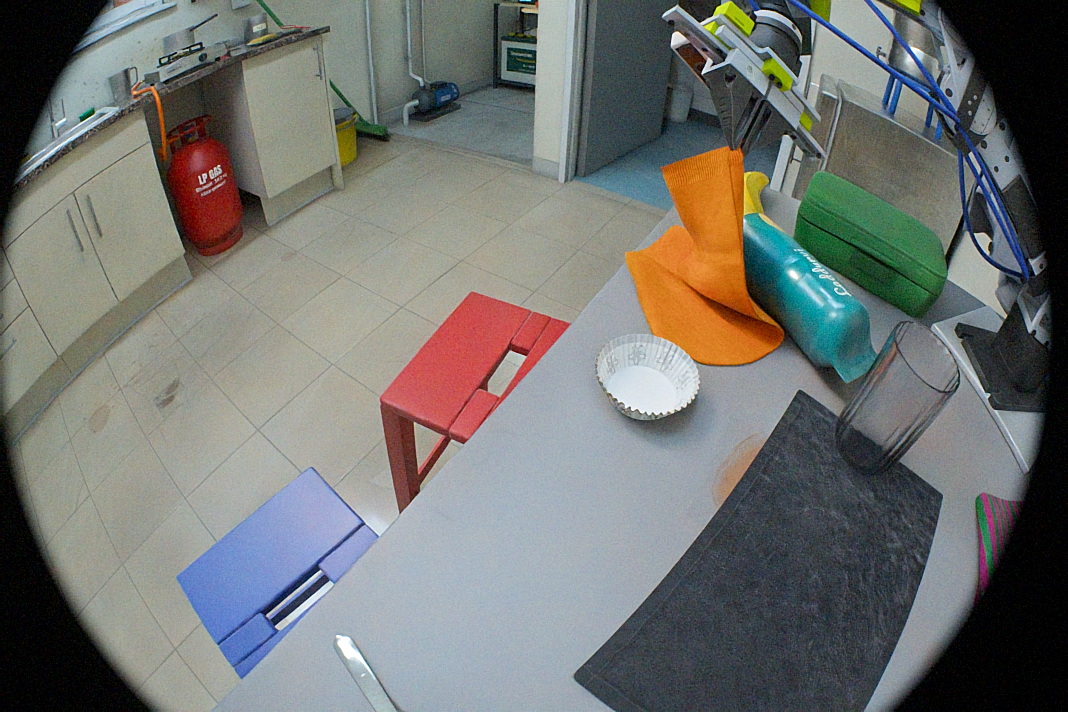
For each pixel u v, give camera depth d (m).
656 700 0.182
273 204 1.887
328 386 1.282
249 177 1.784
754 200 0.501
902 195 0.906
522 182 2.176
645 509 0.273
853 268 0.443
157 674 0.600
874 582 0.212
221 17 1.495
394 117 2.819
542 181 2.189
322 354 1.370
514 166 2.309
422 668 0.199
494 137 2.602
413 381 0.694
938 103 0.249
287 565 0.475
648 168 2.363
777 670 0.184
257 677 0.178
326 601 0.222
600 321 0.393
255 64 1.412
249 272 1.668
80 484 0.916
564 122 1.975
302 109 1.720
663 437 0.312
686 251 0.451
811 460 0.287
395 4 2.329
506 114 2.922
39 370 1.005
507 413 0.325
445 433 0.644
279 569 0.469
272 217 1.913
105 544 0.808
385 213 1.962
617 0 1.719
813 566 0.230
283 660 0.190
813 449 0.294
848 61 1.141
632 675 0.194
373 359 1.362
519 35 3.057
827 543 0.240
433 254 1.741
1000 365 0.331
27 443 0.955
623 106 2.206
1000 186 0.250
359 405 1.240
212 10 1.430
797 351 0.372
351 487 1.061
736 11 0.302
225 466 1.062
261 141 1.623
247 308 1.514
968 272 0.777
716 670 0.191
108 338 1.343
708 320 0.393
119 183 1.134
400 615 0.221
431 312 1.513
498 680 0.197
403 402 0.666
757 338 0.379
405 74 2.712
